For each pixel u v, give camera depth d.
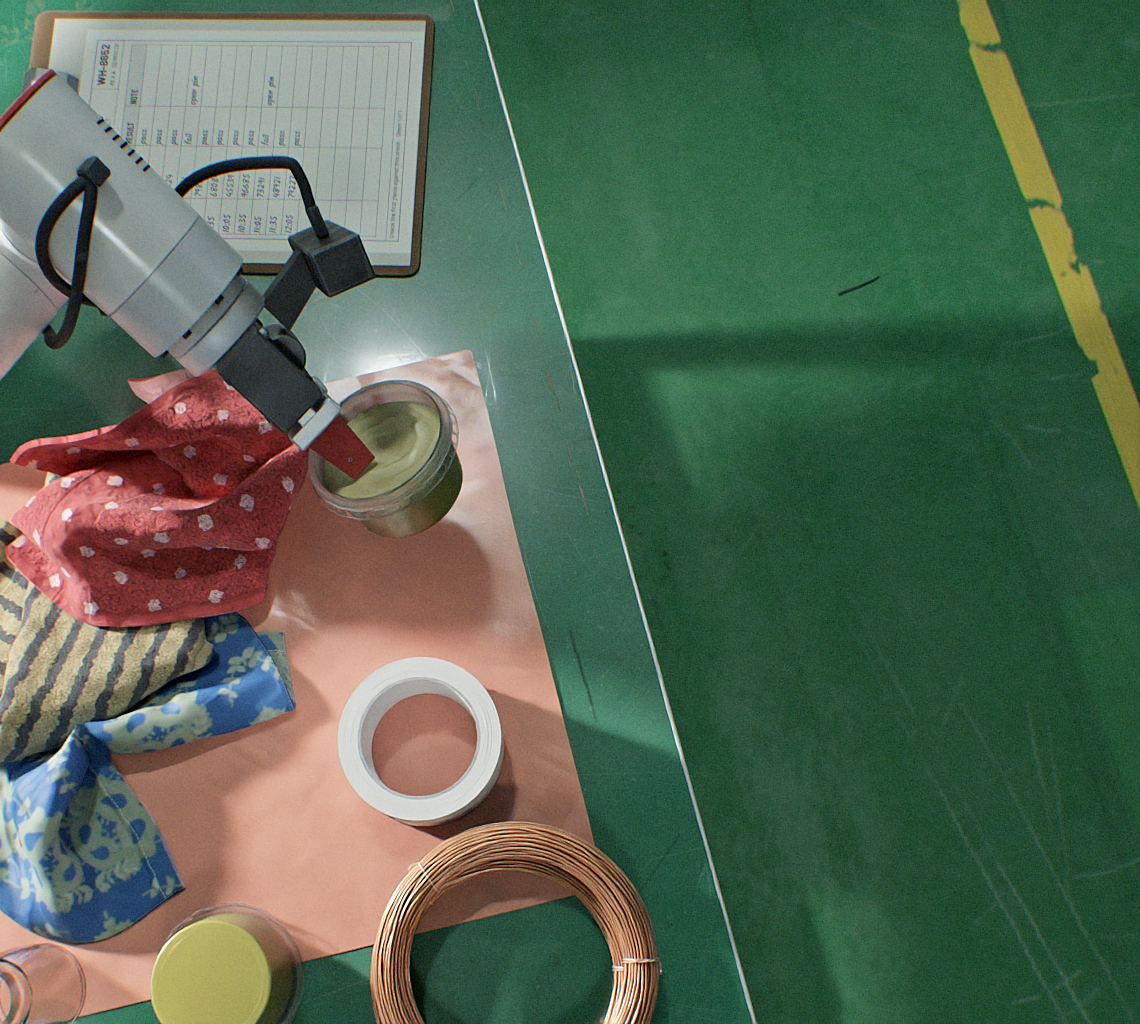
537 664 0.839
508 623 0.846
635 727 0.828
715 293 1.738
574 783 0.821
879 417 1.688
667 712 0.829
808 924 1.552
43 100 0.629
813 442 1.685
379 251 0.906
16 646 0.824
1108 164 1.752
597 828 0.815
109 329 0.907
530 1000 0.794
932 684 1.608
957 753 1.588
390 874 0.814
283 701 0.830
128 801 0.829
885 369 1.702
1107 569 1.630
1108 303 1.708
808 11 1.826
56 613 0.836
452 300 0.900
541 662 0.839
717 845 1.578
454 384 0.885
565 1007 0.792
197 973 0.753
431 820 0.780
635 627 0.842
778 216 1.758
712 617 1.640
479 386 0.884
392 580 0.856
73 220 0.647
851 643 1.625
